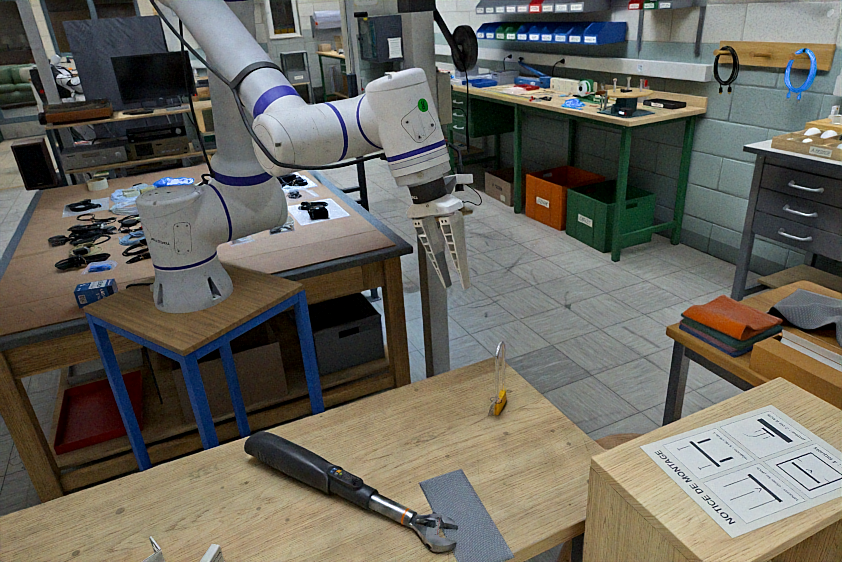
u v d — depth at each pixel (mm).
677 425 763
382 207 5057
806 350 1180
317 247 2287
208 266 1487
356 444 1020
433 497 898
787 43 2986
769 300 1482
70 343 1911
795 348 1198
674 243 3924
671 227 3861
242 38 1009
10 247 2532
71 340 1909
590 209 3906
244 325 1442
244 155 1450
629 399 2495
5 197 6156
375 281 2310
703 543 601
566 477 920
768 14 3062
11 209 5731
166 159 4973
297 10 10339
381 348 2586
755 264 3473
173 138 4543
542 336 2996
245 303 1500
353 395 2465
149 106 4694
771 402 792
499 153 5741
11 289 2106
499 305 3325
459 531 838
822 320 1341
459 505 880
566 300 3328
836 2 2759
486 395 1122
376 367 2543
